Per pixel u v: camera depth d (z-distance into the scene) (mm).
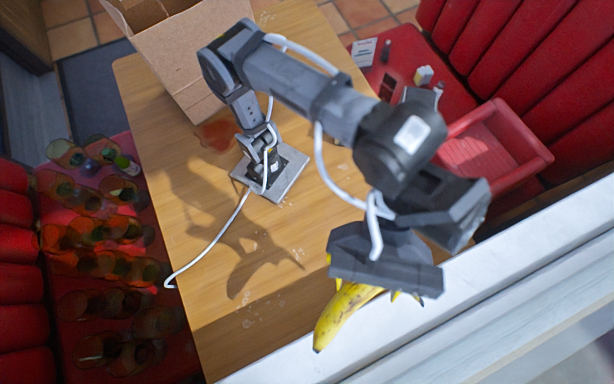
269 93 342
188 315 682
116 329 939
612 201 588
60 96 1824
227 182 795
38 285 949
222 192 785
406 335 510
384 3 2062
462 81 1389
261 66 331
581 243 561
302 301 689
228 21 667
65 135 1718
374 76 1270
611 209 583
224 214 764
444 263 553
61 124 1742
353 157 275
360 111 263
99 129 1725
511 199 1071
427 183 289
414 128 242
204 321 677
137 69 932
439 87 1141
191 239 743
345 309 431
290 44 323
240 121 556
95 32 2003
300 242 737
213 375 640
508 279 540
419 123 244
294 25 987
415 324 516
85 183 1115
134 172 1089
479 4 1050
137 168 1095
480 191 255
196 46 661
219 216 763
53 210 1079
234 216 756
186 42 639
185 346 920
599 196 592
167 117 869
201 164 815
